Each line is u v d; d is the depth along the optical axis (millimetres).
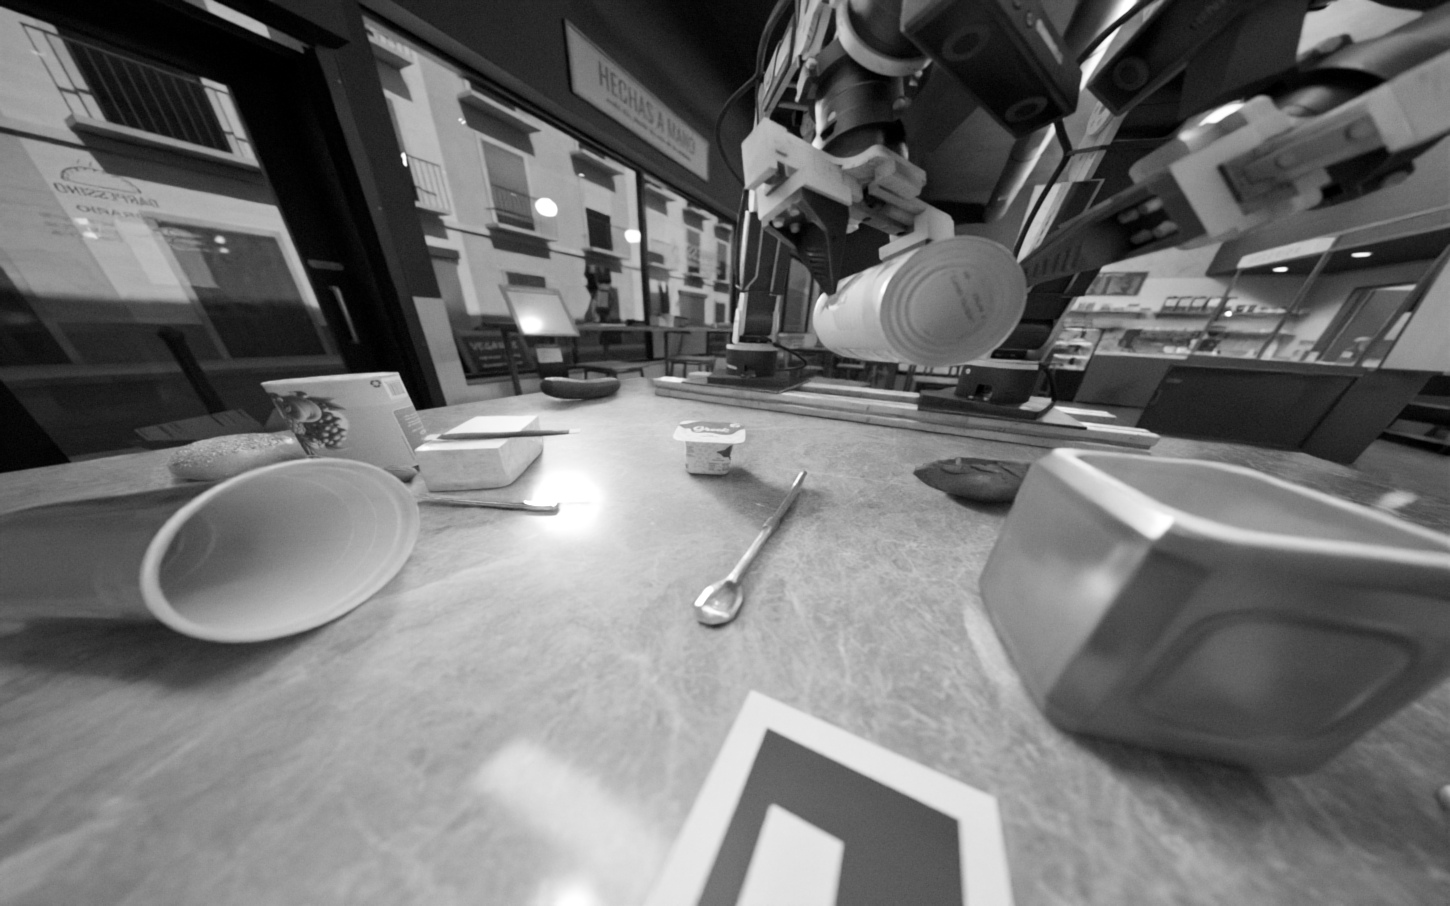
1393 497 355
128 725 121
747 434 474
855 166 220
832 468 370
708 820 103
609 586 193
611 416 535
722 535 244
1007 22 154
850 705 137
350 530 201
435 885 90
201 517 193
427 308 1797
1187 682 105
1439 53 123
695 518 264
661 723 128
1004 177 4721
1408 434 3471
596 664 149
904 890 92
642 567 209
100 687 132
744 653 157
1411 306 2538
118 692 131
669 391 691
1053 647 127
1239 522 140
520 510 265
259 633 140
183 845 95
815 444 444
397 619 167
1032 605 142
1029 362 482
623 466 353
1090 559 117
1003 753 123
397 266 1589
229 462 286
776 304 589
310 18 1178
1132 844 102
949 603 191
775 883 92
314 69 1323
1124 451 439
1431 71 91
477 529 239
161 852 93
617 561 213
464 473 286
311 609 165
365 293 1668
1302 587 87
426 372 1776
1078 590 120
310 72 1321
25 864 90
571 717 129
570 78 2126
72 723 121
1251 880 96
